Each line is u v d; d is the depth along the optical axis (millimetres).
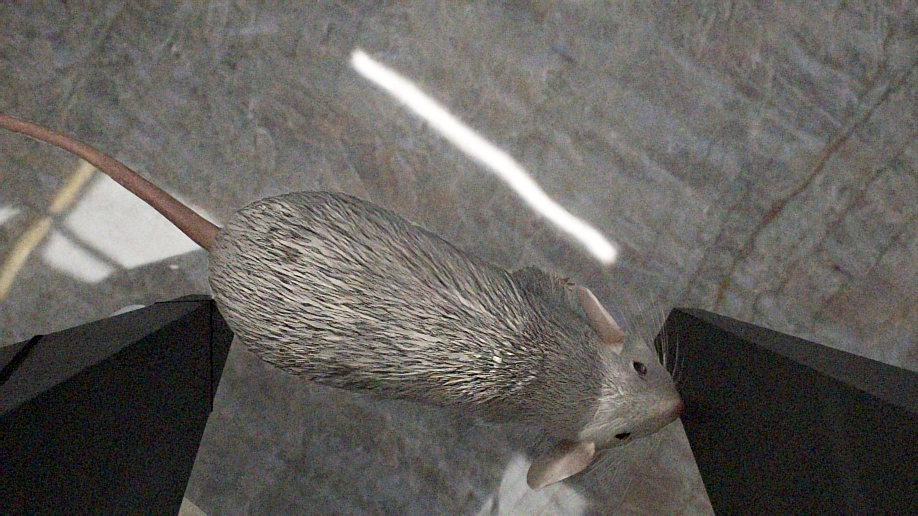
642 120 261
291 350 78
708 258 262
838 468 63
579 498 262
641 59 261
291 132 259
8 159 257
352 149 259
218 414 259
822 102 262
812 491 67
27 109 257
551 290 91
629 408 85
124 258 258
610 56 260
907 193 263
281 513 260
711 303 262
